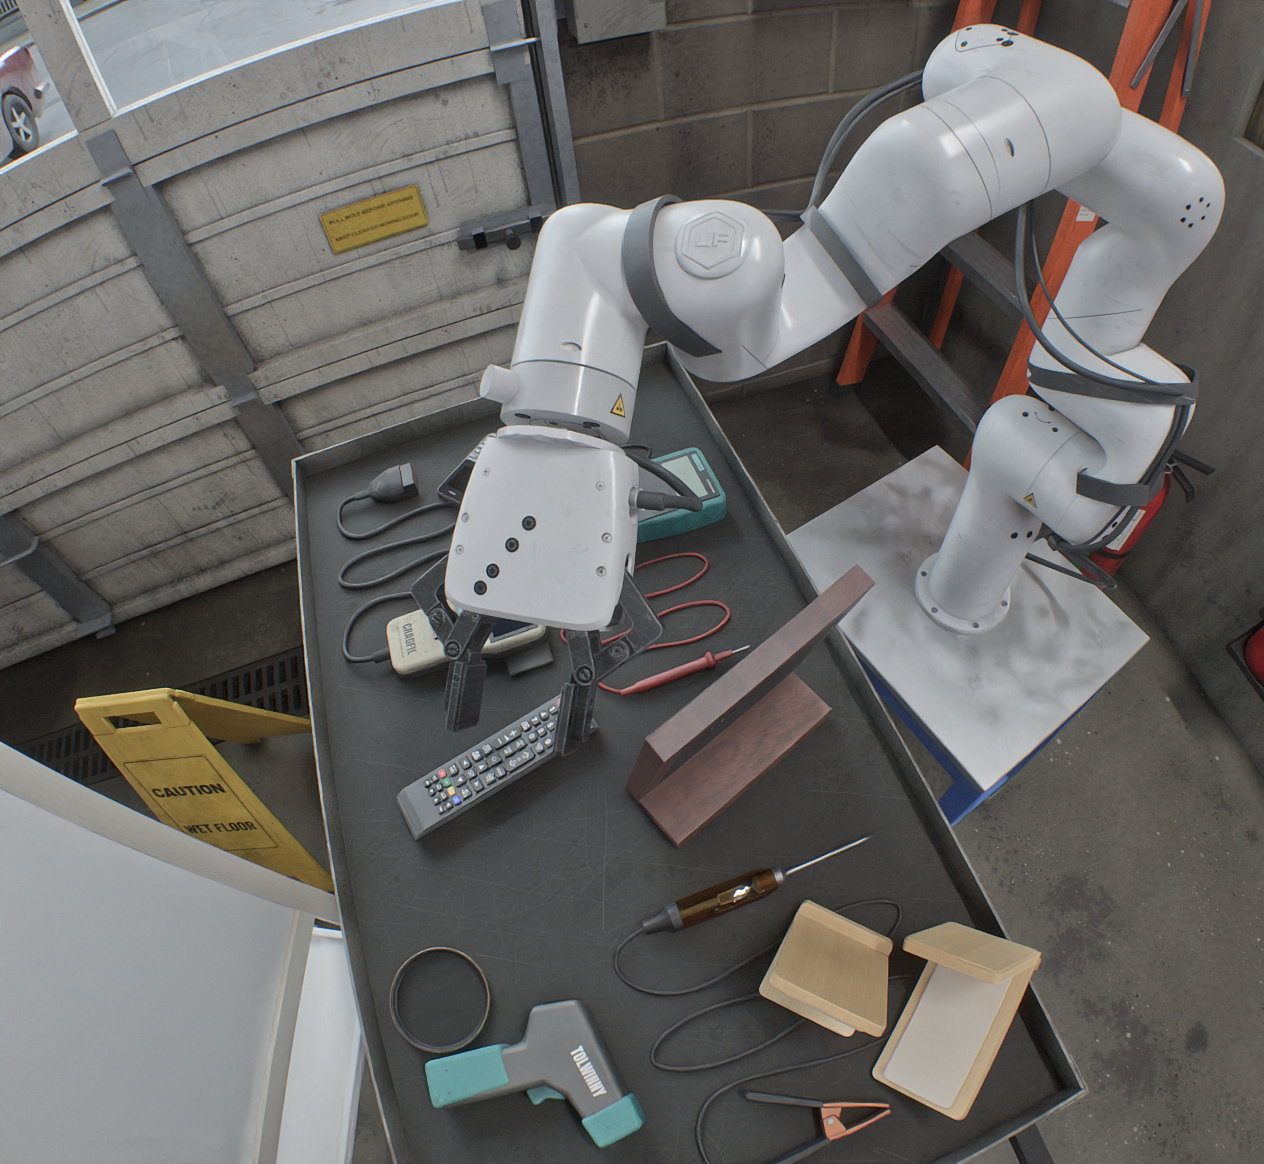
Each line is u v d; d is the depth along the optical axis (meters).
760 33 1.305
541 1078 0.464
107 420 1.404
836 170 1.630
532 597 0.389
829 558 0.953
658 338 1.865
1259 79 0.895
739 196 1.608
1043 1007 0.465
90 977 0.510
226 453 1.605
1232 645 1.241
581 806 0.622
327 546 0.812
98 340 1.262
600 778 0.636
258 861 1.313
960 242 1.489
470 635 0.402
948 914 0.542
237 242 1.246
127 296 1.225
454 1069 0.469
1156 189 0.413
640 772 0.503
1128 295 0.512
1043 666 0.838
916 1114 0.456
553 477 0.390
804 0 1.269
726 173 1.549
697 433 0.869
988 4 1.199
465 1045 0.510
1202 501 1.367
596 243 0.384
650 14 1.138
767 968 0.533
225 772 1.137
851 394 2.129
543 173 1.346
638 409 0.900
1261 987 1.104
